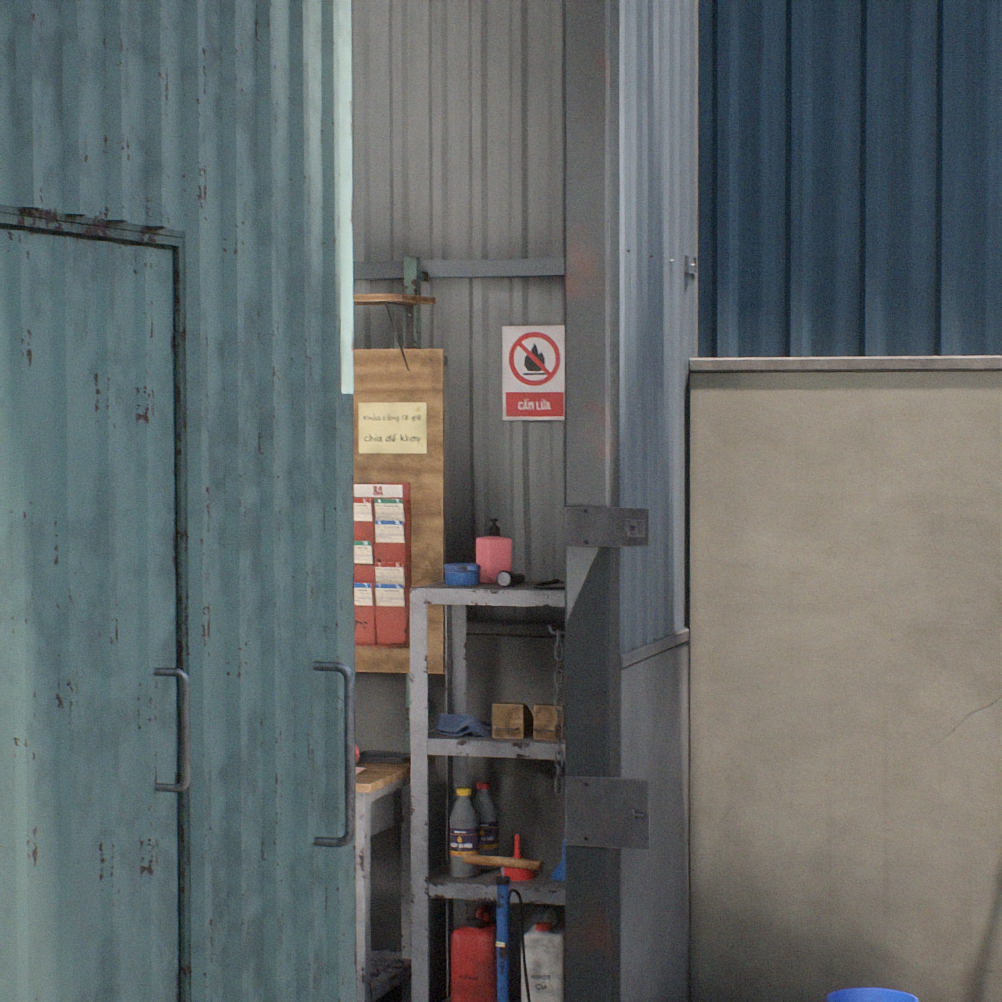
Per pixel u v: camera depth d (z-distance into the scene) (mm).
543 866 7224
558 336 7432
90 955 3296
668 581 7043
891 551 7075
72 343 3208
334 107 4038
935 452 7027
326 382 4051
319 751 4049
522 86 7440
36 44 3072
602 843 6421
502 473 7528
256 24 3769
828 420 7112
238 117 3668
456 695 7330
